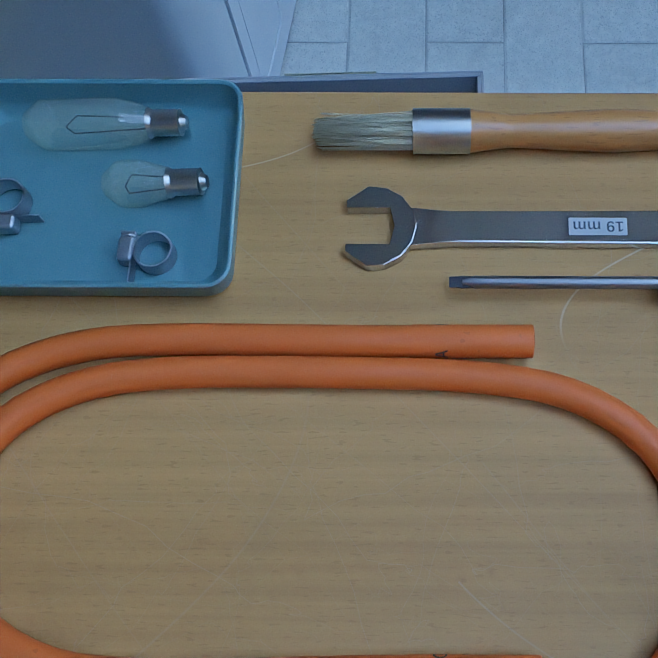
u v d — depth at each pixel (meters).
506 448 0.413
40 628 0.391
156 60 0.904
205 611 0.393
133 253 0.426
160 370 0.408
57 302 0.433
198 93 0.447
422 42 1.156
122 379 0.407
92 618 0.392
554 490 0.407
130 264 0.425
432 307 0.432
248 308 0.432
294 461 0.411
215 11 0.874
